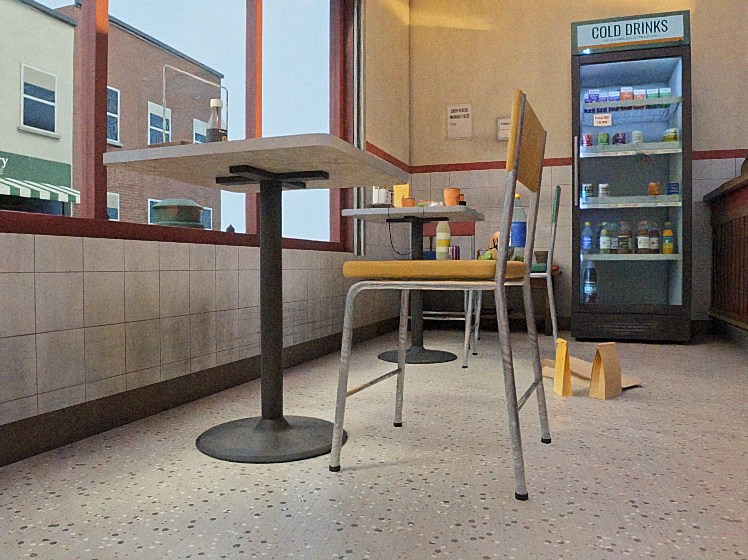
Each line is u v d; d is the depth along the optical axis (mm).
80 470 1289
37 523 1012
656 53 3317
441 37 4406
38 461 1342
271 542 960
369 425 1685
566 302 4150
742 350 3106
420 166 4485
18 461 1339
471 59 4334
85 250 1535
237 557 908
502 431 1617
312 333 2880
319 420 1672
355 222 3388
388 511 1087
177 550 927
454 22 4370
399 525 1027
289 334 2650
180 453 1421
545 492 1173
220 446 1423
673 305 3323
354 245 3393
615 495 1150
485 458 1389
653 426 1647
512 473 1285
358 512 1082
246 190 1842
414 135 4495
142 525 1016
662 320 3349
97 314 1576
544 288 4199
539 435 1575
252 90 2488
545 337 3753
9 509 1068
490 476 1268
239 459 1356
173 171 1462
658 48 3314
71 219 1560
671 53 3291
